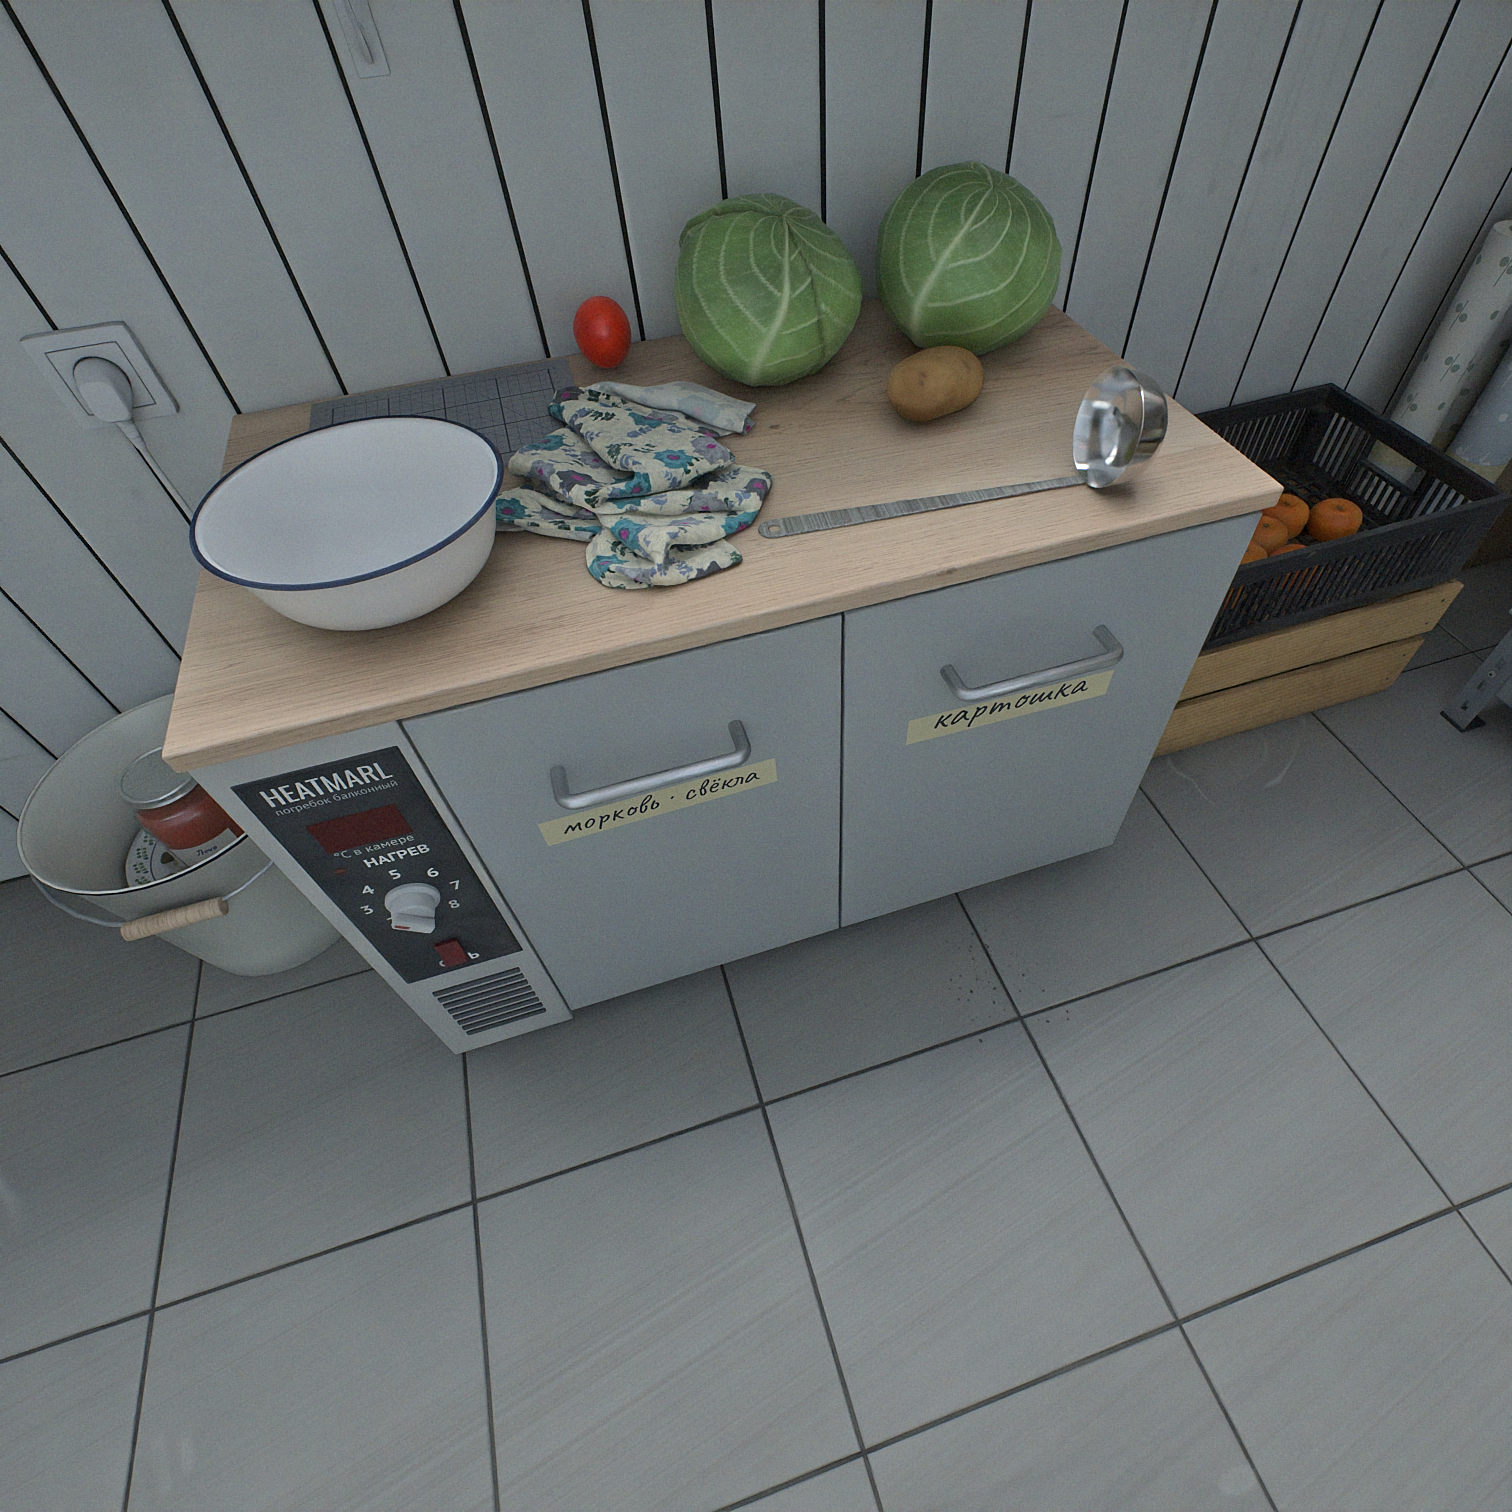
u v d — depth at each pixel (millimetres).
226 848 836
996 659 708
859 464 699
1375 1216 819
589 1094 925
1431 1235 807
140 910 854
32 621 895
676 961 923
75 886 850
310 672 568
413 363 822
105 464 805
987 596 648
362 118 679
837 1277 806
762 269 680
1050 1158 864
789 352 718
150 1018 1003
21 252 676
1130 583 688
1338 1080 901
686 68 718
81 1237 856
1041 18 769
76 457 794
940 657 684
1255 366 1136
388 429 633
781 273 682
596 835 719
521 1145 894
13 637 899
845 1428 734
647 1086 928
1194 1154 861
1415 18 869
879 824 843
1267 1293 783
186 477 835
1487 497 1014
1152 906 1041
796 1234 830
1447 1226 811
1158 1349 760
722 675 625
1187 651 784
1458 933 1001
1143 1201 836
